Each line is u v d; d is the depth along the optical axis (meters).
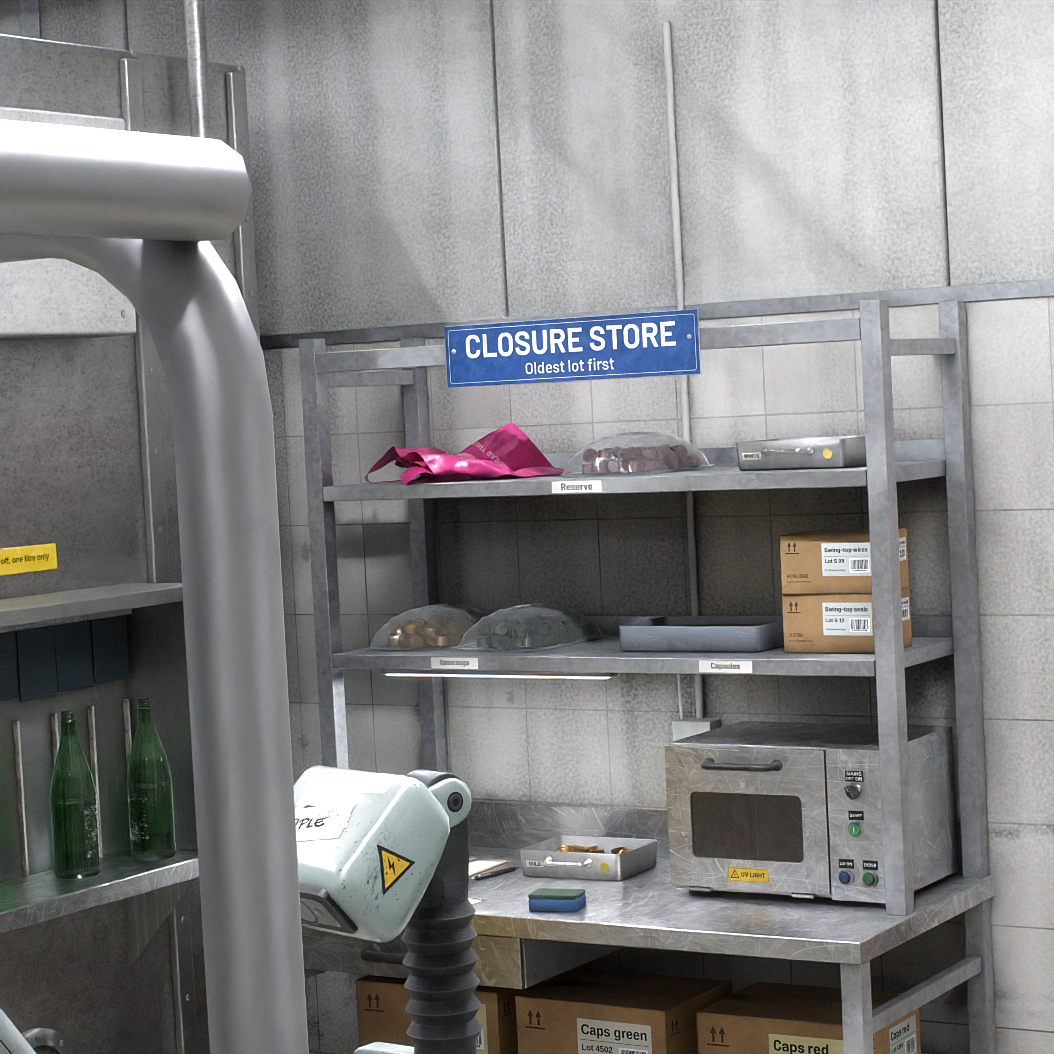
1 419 4.798
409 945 1.222
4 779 4.781
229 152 0.776
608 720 5.314
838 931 4.441
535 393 5.354
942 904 4.651
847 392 4.977
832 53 4.944
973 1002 4.867
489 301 5.399
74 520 4.965
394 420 5.548
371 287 5.557
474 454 5.158
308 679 5.720
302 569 5.708
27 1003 4.827
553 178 5.295
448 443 5.478
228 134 5.393
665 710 5.241
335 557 5.187
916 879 4.701
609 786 5.324
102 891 4.703
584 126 5.248
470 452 5.160
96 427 5.024
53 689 4.868
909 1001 4.562
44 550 4.890
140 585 4.988
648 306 5.197
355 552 5.628
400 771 5.604
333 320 5.617
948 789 4.837
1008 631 4.834
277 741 0.784
